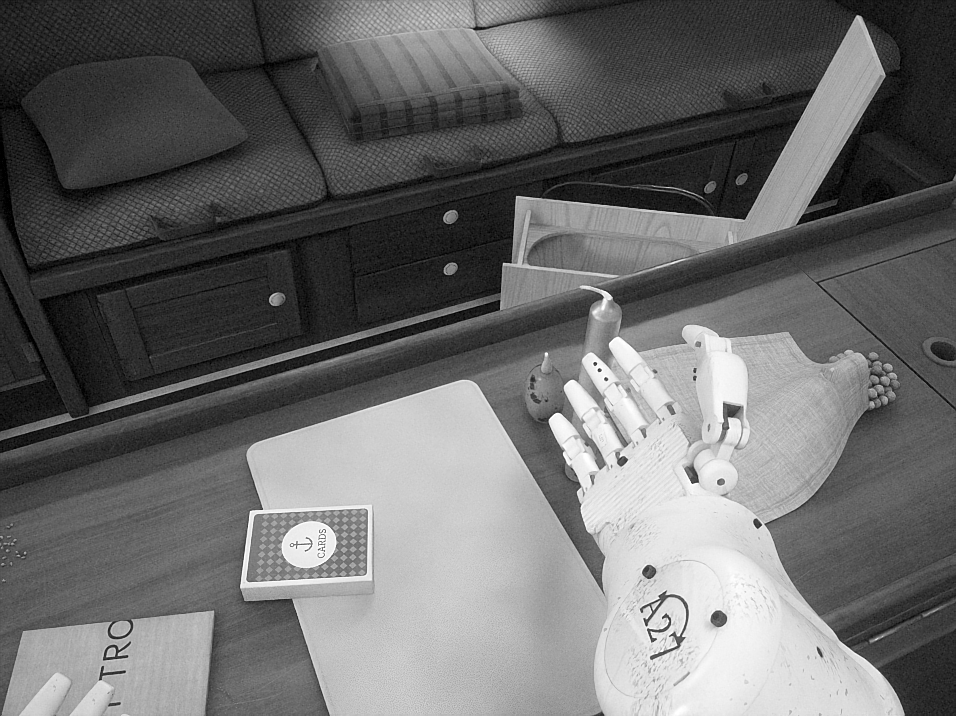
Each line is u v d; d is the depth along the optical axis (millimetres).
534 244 1527
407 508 662
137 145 1447
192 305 1631
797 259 902
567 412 743
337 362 736
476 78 1698
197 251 1543
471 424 724
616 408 515
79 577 618
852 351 777
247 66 1825
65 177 1408
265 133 1652
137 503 664
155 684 560
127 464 690
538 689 565
